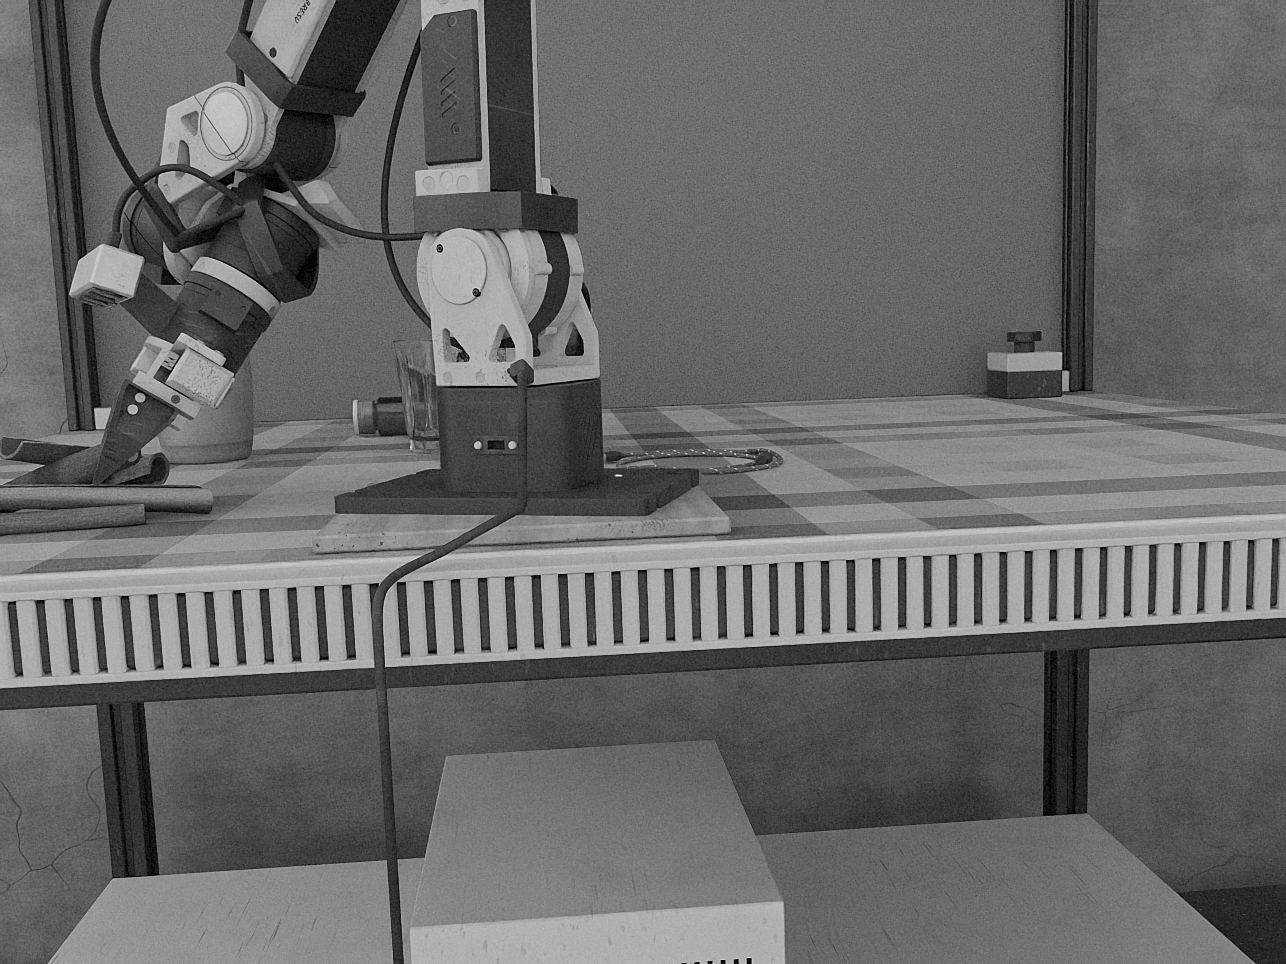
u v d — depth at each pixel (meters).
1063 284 1.588
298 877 1.520
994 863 1.494
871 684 1.812
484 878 1.009
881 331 1.582
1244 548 0.611
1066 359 1.595
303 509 0.775
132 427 0.715
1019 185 1.573
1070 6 1.538
